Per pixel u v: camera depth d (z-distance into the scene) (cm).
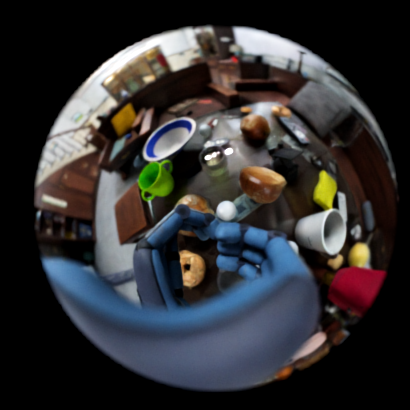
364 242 19.9
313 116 33.0
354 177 29.7
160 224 6.7
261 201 18.8
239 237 6.6
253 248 6.9
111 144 83.8
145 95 49.1
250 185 18.0
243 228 6.6
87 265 97.0
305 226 16.8
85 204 104.1
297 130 24.1
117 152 76.0
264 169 21.4
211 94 66.3
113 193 119.2
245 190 19.7
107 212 115.2
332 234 13.4
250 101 58.7
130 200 54.6
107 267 97.0
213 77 108.6
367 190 21.2
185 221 8.1
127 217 52.6
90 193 120.1
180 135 30.2
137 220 50.3
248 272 6.7
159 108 71.6
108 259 98.7
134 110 71.9
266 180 16.7
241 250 7.3
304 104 32.7
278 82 45.4
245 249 7.1
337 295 5.3
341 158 34.5
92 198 124.4
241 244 6.7
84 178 103.2
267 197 17.1
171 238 9.9
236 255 7.6
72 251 68.6
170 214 7.3
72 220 72.0
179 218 7.5
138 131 68.8
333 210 11.3
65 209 52.7
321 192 18.8
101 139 123.8
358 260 8.5
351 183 30.4
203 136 30.3
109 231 106.5
